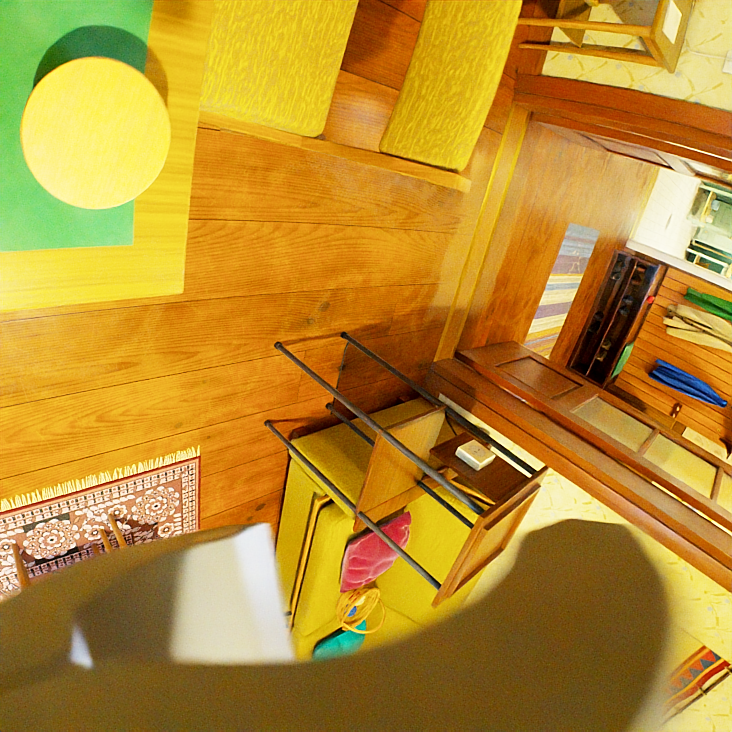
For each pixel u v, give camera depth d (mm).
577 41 1436
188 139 404
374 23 1209
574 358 4238
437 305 2204
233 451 1738
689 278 3542
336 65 761
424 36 662
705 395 3520
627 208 3498
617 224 3493
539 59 1659
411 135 701
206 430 1589
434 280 2084
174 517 1677
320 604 1947
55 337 1064
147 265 442
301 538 1962
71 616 50
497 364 2548
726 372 3427
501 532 1255
